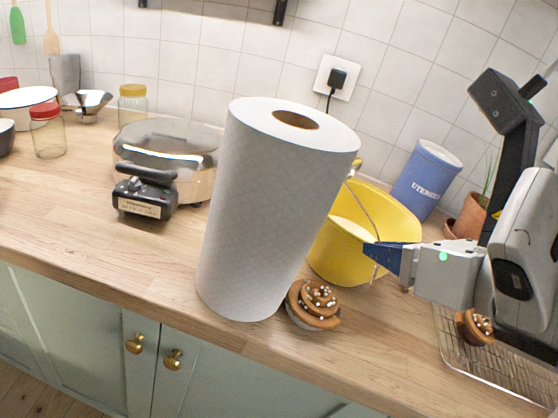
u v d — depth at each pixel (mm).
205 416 744
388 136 569
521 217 105
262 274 328
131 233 490
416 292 211
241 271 334
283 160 226
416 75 447
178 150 468
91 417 1229
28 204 533
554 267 104
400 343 387
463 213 497
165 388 699
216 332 401
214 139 501
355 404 443
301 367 376
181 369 600
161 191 478
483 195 465
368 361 370
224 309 392
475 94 132
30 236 483
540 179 100
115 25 632
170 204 463
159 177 420
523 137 116
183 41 611
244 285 348
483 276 161
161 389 713
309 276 451
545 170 99
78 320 653
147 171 419
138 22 609
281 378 494
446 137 498
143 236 486
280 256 305
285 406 553
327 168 223
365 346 383
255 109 251
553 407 320
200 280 405
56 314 678
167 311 413
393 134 559
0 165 621
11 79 775
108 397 954
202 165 468
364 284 448
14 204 534
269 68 585
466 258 164
